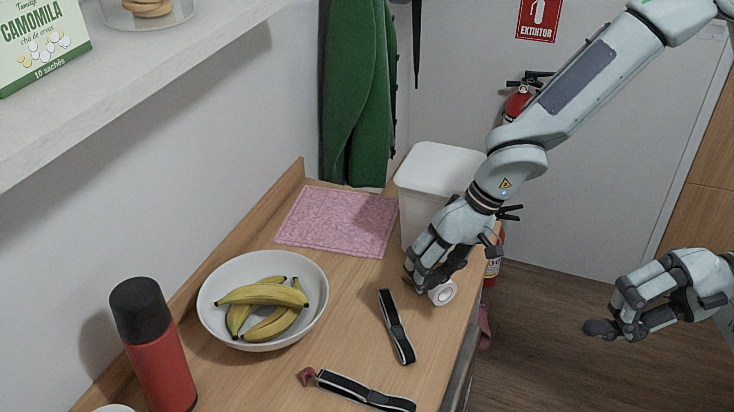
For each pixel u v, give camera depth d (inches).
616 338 32.69
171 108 37.62
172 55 23.75
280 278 44.04
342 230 51.36
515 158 32.35
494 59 80.53
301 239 50.46
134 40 25.07
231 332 40.29
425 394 38.18
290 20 49.49
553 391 79.19
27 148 18.34
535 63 78.67
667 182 81.36
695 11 28.86
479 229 35.93
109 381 37.16
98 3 29.00
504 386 79.92
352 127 56.11
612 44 30.33
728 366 82.06
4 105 20.43
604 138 81.12
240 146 46.56
